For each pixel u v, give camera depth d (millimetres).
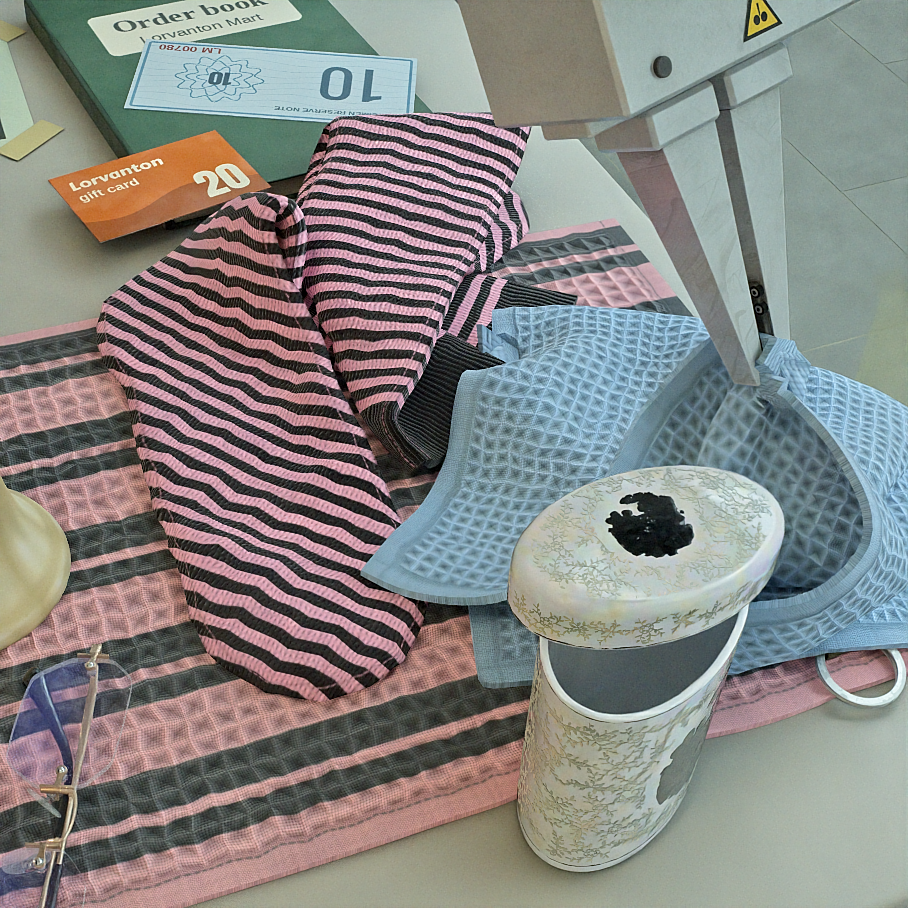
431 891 468
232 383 610
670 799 468
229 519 557
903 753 516
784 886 477
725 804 497
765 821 494
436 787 491
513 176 689
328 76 773
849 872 482
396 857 475
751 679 531
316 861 469
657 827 476
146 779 486
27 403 604
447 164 683
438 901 466
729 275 484
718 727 515
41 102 764
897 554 492
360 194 662
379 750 500
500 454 577
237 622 522
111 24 796
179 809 479
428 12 855
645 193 477
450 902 466
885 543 482
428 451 586
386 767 495
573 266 691
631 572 418
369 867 472
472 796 489
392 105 758
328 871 470
